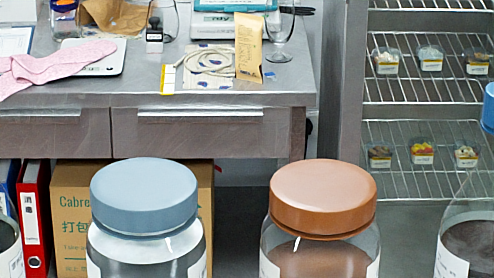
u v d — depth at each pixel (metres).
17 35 3.034
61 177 2.975
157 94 2.750
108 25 3.093
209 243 3.016
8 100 2.746
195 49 2.933
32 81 2.765
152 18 2.911
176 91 2.750
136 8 3.200
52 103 2.753
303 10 3.215
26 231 2.982
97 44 2.935
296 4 3.261
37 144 2.814
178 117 2.751
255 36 2.724
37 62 2.876
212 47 2.938
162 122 2.756
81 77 2.815
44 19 3.148
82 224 2.986
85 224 2.986
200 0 3.083
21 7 3.116
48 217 3.143
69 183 2.948
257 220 3.362
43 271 3.044
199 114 2.751
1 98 2.714
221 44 2.998
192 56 2.925
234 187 3.528
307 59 2.924
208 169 3.022
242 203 3.446
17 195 2.930
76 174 2.990
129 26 3.086
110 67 2.819
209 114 2.751
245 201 3.456
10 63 2.818
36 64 2.862
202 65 2.880
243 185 3.574
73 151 2.826
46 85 2.773
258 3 3.068
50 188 2.933
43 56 2.926
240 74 2.805
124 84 2.782
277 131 2.815
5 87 2.746
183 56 2.910
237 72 2.803
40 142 2.811
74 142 2.814
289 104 2.772
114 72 2.800
